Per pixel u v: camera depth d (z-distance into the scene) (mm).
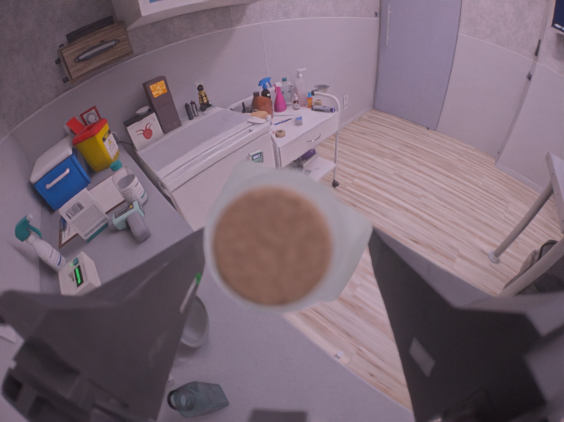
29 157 626
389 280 79
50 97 602
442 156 2056
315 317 1183
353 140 2339
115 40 599
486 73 1562
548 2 565
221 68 1178
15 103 481
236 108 1411
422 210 1605
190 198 846
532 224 1333
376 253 90
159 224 524
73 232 532
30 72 476
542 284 624
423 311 58
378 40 2211
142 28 750
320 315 1187
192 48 987
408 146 2206
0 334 160
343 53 1891
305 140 1270
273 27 1248
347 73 2100
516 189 1634
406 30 1863
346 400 254
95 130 647
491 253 1240
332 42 1708
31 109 554
